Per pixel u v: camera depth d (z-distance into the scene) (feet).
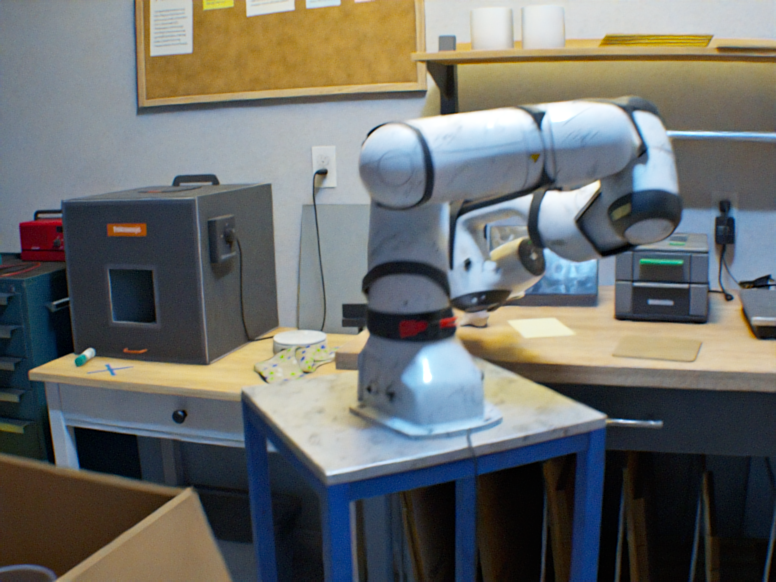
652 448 5.085
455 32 7.348
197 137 8.336
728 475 7.283
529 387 4.173
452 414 3.610
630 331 5.667
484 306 4.808
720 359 4.903
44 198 9.086
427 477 3.401
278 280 8.338
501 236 6.700
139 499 2.253
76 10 8.530
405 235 3.793
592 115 3.555
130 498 2.264
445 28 7.369
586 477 3.741
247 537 7.391
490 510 5.784
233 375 6.742
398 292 3.753
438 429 3.564
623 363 4.930
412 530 5.803
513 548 6.325
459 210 4.753
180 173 8.470
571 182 3.674
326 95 7.833
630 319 6.006
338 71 7.706
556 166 3.582
